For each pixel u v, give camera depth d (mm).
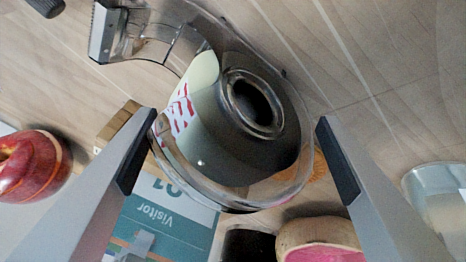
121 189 56
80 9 110
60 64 144
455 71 89
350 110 116
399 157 132
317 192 183
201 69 72
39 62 148
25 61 151
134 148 62
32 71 157
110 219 52
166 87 136
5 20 127
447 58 86
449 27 79
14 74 165
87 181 51
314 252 173
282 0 86
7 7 78
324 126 74
